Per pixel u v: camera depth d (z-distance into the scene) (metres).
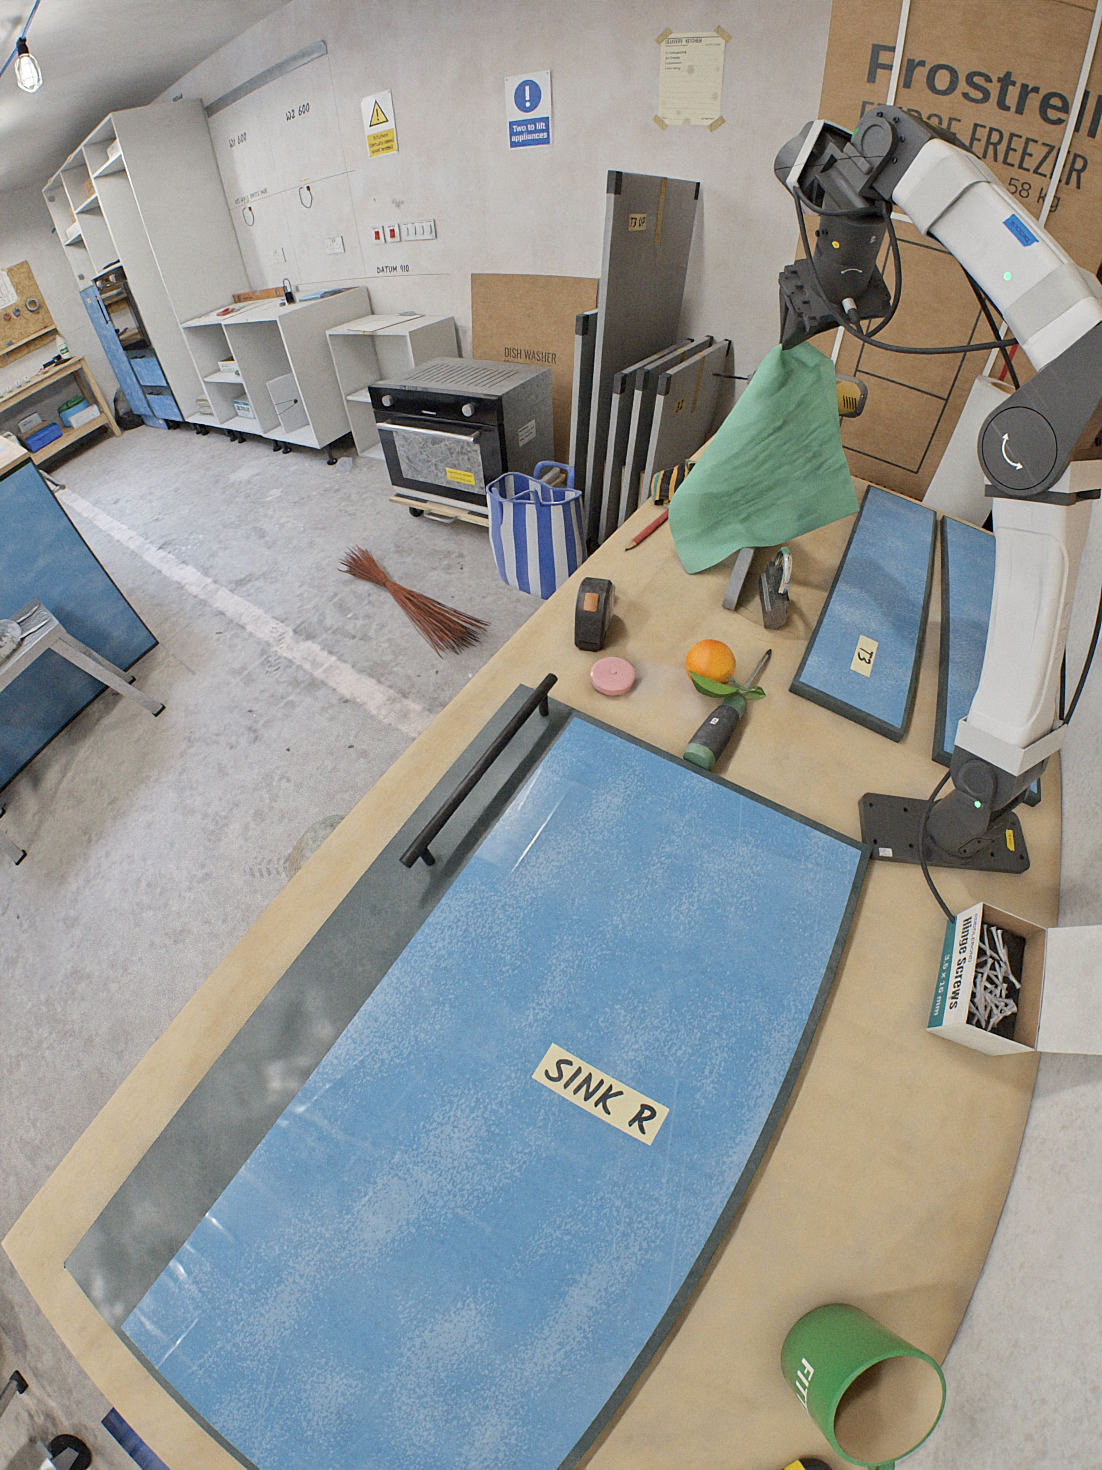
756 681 0.578
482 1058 0.337
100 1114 0.291
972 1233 0.233
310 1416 0.161
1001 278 0.214
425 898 0.415
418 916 0.406
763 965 0.373
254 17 1.085
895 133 0.208
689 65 0.940
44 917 1.075
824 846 0.434
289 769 1.400
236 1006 0.366
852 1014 0.357
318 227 1.977
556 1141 0.300
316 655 1.679
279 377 2.353
